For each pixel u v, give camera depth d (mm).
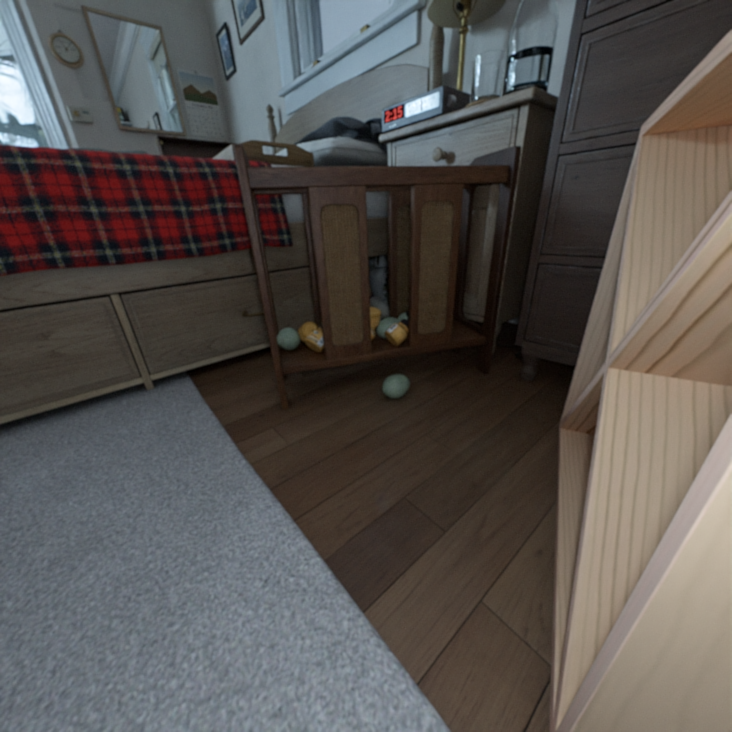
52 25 1994
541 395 777
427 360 990
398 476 556
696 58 465
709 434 290
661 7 476
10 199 616
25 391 713
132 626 359
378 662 321
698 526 132
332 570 412
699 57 463
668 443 299
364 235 664
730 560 131
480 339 853
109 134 2301
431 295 768
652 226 377
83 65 2124
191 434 682
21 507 520
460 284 940
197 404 795
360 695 299
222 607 373
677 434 298
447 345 833
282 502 515
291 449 633
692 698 165
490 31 1054
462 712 290
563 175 630
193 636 348
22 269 635
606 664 189
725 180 364
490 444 622
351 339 760
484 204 848
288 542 444
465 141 836
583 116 581
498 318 921
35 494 545
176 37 2371
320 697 299
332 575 403
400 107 939
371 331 814
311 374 935
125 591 394
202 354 936
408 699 296
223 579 402
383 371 933
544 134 781
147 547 446
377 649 331
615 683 188
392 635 346
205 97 2582
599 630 271
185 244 804
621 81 531
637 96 522
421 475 556
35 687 314
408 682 307
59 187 656
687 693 166
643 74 510
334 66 1595
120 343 797
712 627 145
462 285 938
